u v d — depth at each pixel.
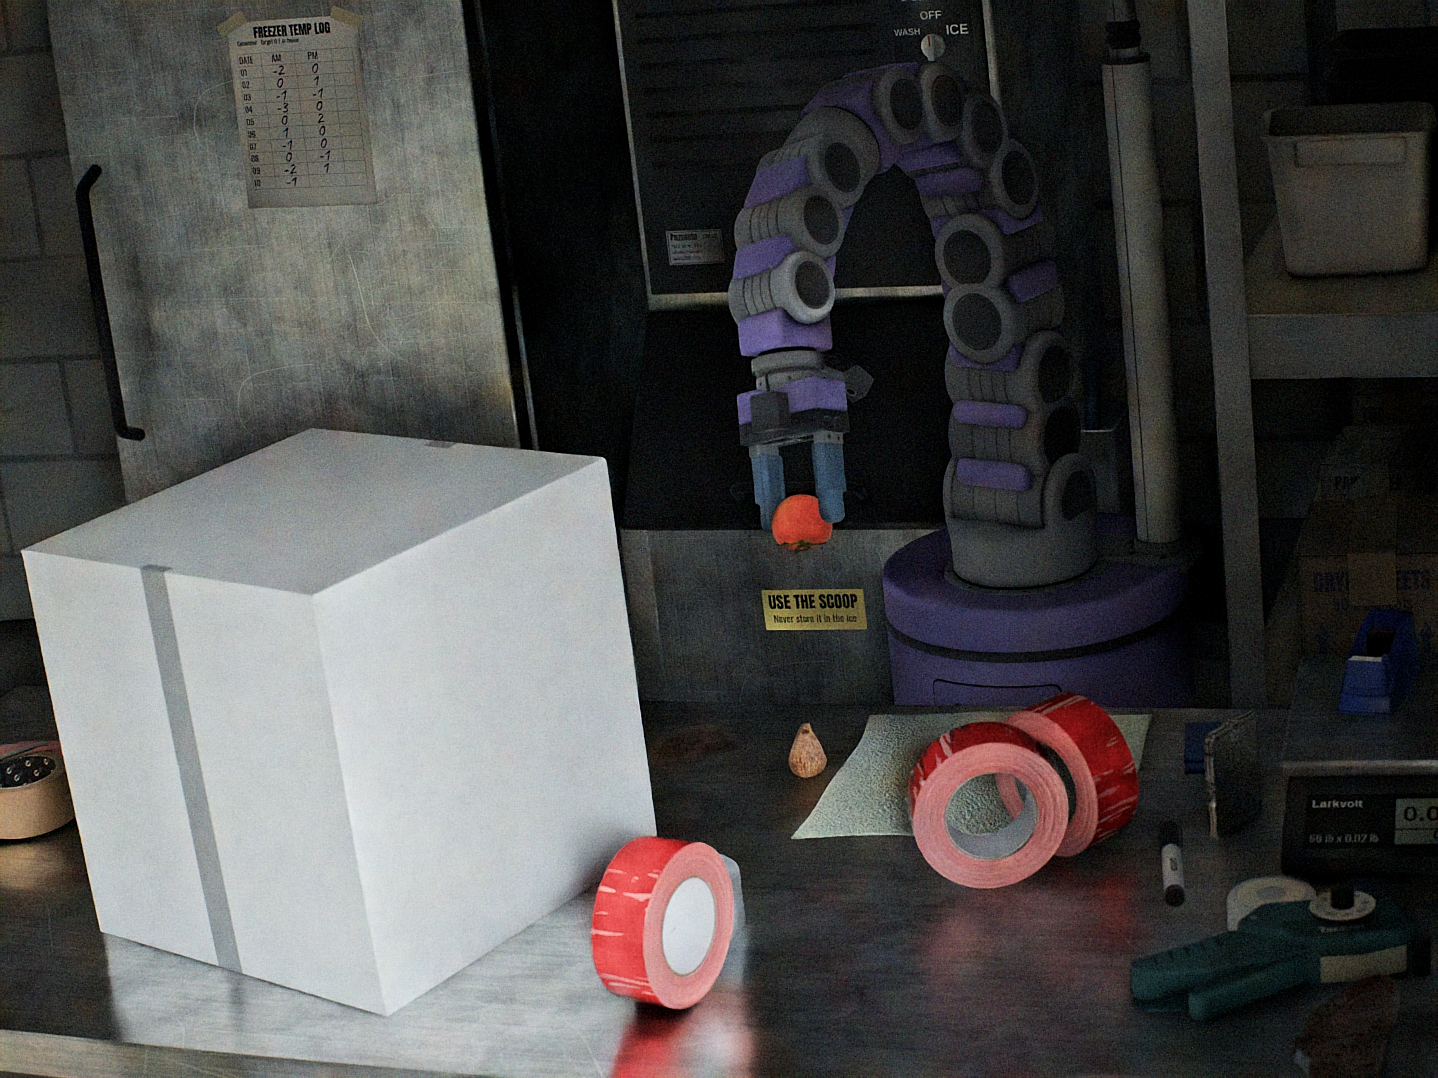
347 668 2.095
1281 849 2.206
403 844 2.164
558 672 2.303
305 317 4.001
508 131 3.911
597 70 4.233
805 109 2.697
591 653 2.336
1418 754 2.239
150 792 2.262
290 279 3.989
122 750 2.267
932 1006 2.085
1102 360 4.365
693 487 3.836
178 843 2.261
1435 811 2.195
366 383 4.004
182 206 4.007
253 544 2.200
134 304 4.089
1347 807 2.221
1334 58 3.080
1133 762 2.270
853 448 3.778
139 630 2.200
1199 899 2.204
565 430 4.113
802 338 2.563
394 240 3.913
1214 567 4.069
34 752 2.660
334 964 2.184
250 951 2.248
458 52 3.786
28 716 2.936
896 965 2.158
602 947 2.085
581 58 4.171
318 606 2.063
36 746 2.657
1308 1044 1.925
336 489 2.328
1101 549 2.986
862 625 3.815
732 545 3.839
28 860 2.548
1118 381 4.486
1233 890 2.127
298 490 2.338
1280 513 4.471
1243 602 2.608
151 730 2.233
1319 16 3.296
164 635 2.182
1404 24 4.142
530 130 3.987
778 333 2.548
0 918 2.424
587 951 2.244
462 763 2.214
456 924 2.225
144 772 2.258
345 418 4.035
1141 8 4.270
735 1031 2.082
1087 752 2.250
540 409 4.023
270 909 2.212
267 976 2.245
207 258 4.022
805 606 3.833
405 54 3.812
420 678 2.164
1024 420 2.867
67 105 4.015
